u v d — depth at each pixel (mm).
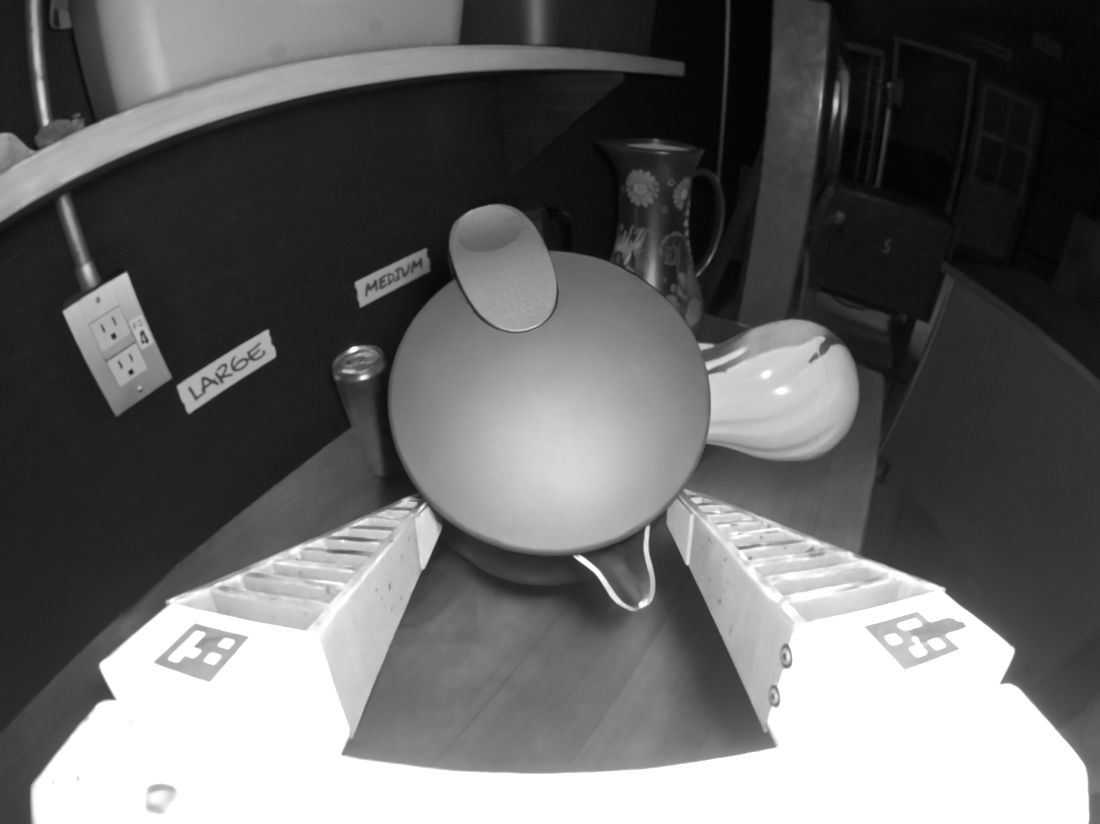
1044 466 765
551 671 347
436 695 329
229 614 75
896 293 1607
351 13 215
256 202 410
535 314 144
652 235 565
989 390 948
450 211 655
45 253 232
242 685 50
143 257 324
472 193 676
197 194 349
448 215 654
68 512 304
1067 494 686
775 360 438
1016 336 832
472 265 146
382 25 238
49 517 283
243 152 372
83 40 129
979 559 986
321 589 83
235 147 362
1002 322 872
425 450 133
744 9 1346
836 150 1344
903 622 60
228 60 171
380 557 100
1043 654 683
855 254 1641
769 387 437
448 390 137
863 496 470
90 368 278
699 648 356
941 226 1347
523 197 577
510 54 315
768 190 726
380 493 502
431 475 131
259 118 369
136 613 347
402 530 117
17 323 223
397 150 535
